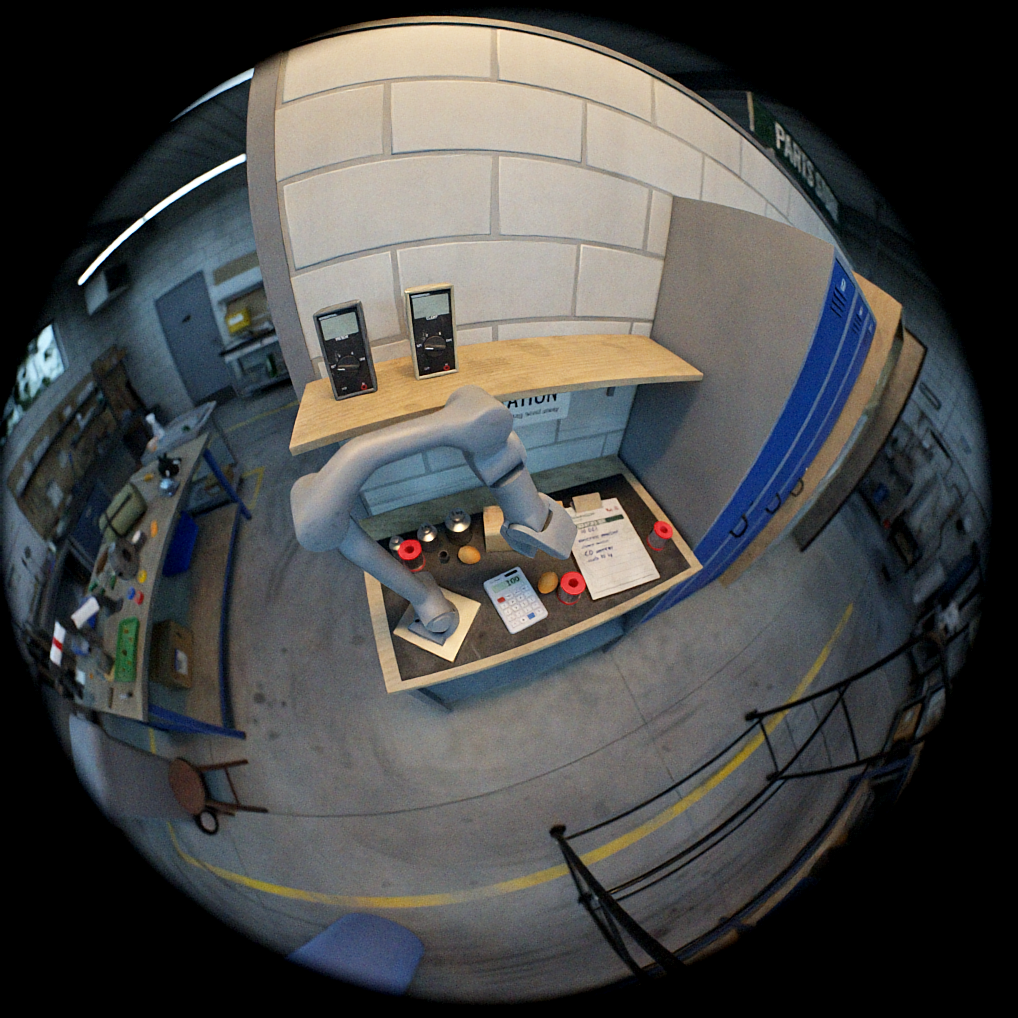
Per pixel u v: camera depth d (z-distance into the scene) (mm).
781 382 437
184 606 1300
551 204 448
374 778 1044
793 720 997
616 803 951
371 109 190
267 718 1150
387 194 354
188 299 2083
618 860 718
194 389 2990
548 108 252
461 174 361
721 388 606
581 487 1000
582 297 642
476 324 628
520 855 799
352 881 594
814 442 748
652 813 876
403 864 730
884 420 830
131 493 914
